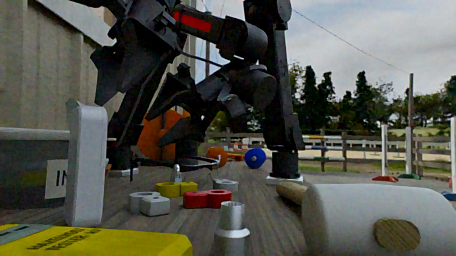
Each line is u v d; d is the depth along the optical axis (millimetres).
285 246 295
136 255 178
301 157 10322
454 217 239
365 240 232
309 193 261
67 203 360
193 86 494
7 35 678
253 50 558
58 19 850
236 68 557
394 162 10693
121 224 360
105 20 1525
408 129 9682
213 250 278
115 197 521
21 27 693
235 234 251
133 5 422
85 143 329
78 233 219
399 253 234
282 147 715
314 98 49519
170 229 340
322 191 250
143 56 387
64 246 194
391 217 235
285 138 680
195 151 1014
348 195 246
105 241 202
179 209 435
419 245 233
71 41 909
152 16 424
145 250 185
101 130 338
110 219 382
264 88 529
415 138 10481
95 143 334
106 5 423
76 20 893
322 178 8596
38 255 184
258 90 520
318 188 253
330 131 48490
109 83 435
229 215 255
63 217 395
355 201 241
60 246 195
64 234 216
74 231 224
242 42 538
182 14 655
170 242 199
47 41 806
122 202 481
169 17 369
